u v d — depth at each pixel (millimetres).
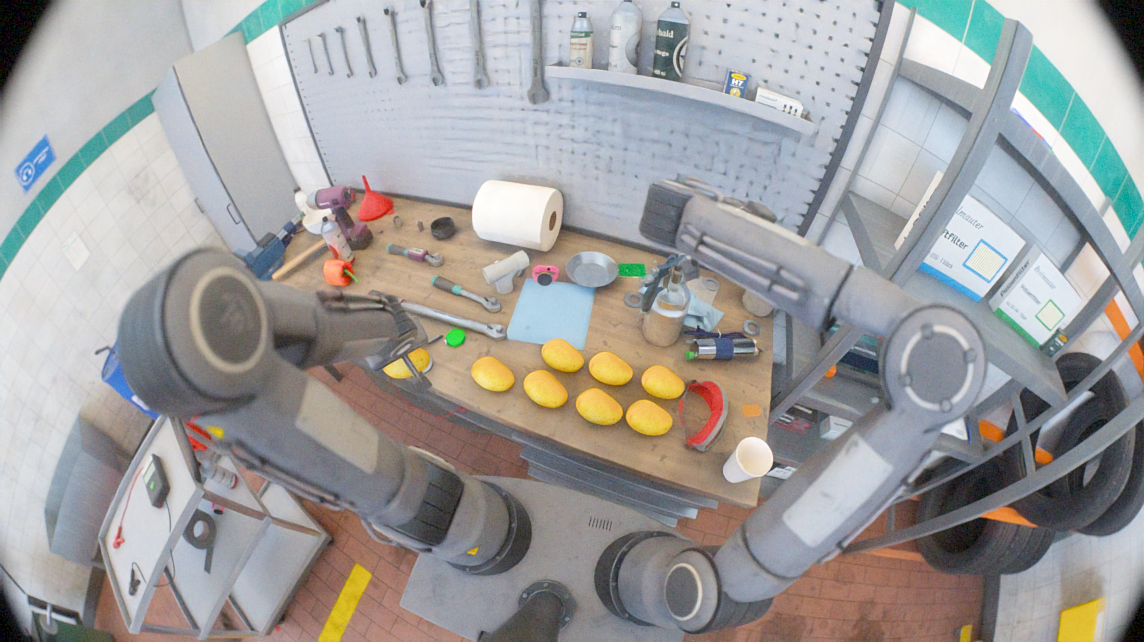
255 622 774
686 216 339
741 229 293
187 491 538
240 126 1009
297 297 216
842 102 505
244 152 1102
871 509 206
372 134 1061
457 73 793
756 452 622
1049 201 272
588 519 538
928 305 170
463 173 1090
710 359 815
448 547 402
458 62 762
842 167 633
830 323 276
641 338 869
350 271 977
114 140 555
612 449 698
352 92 920
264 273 999
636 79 601
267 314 170
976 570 640
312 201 902
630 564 427
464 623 422
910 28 287
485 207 945
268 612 825
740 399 767
